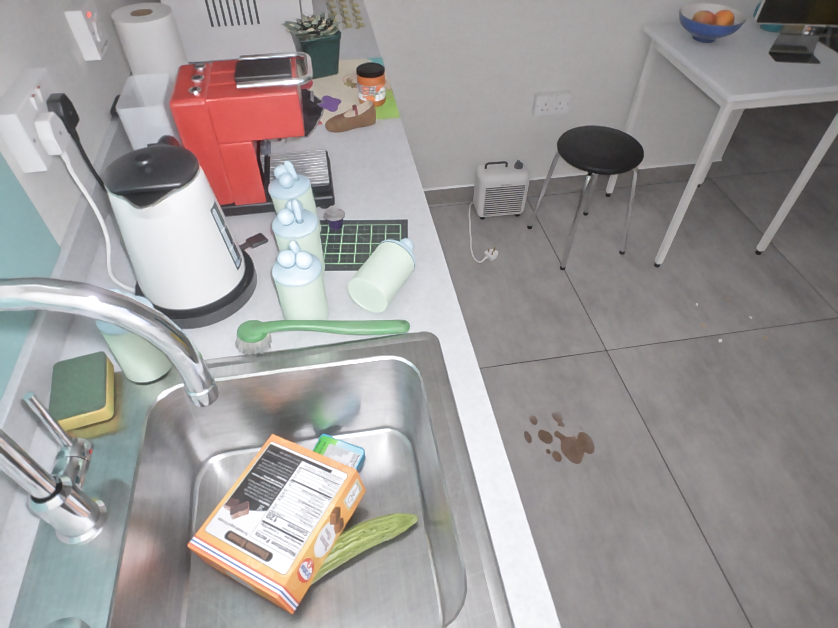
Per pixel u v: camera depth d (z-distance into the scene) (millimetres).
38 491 535
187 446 803
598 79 2210
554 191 2582
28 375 695
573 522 1524
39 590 567
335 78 1373
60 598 562
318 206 998
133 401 723
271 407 807
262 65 875
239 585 731
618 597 1395
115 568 582
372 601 718
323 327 775
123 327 396
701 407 1779
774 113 3098
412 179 1075
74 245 858
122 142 1112
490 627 544
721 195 2567
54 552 593
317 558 702
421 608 713
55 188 858
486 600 561
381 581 735
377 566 748
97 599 561
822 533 1504
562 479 1610
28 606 556
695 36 1913
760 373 1871
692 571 1437
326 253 923
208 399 474
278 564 665
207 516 794
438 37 1982
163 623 656
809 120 3045
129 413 711
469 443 685
